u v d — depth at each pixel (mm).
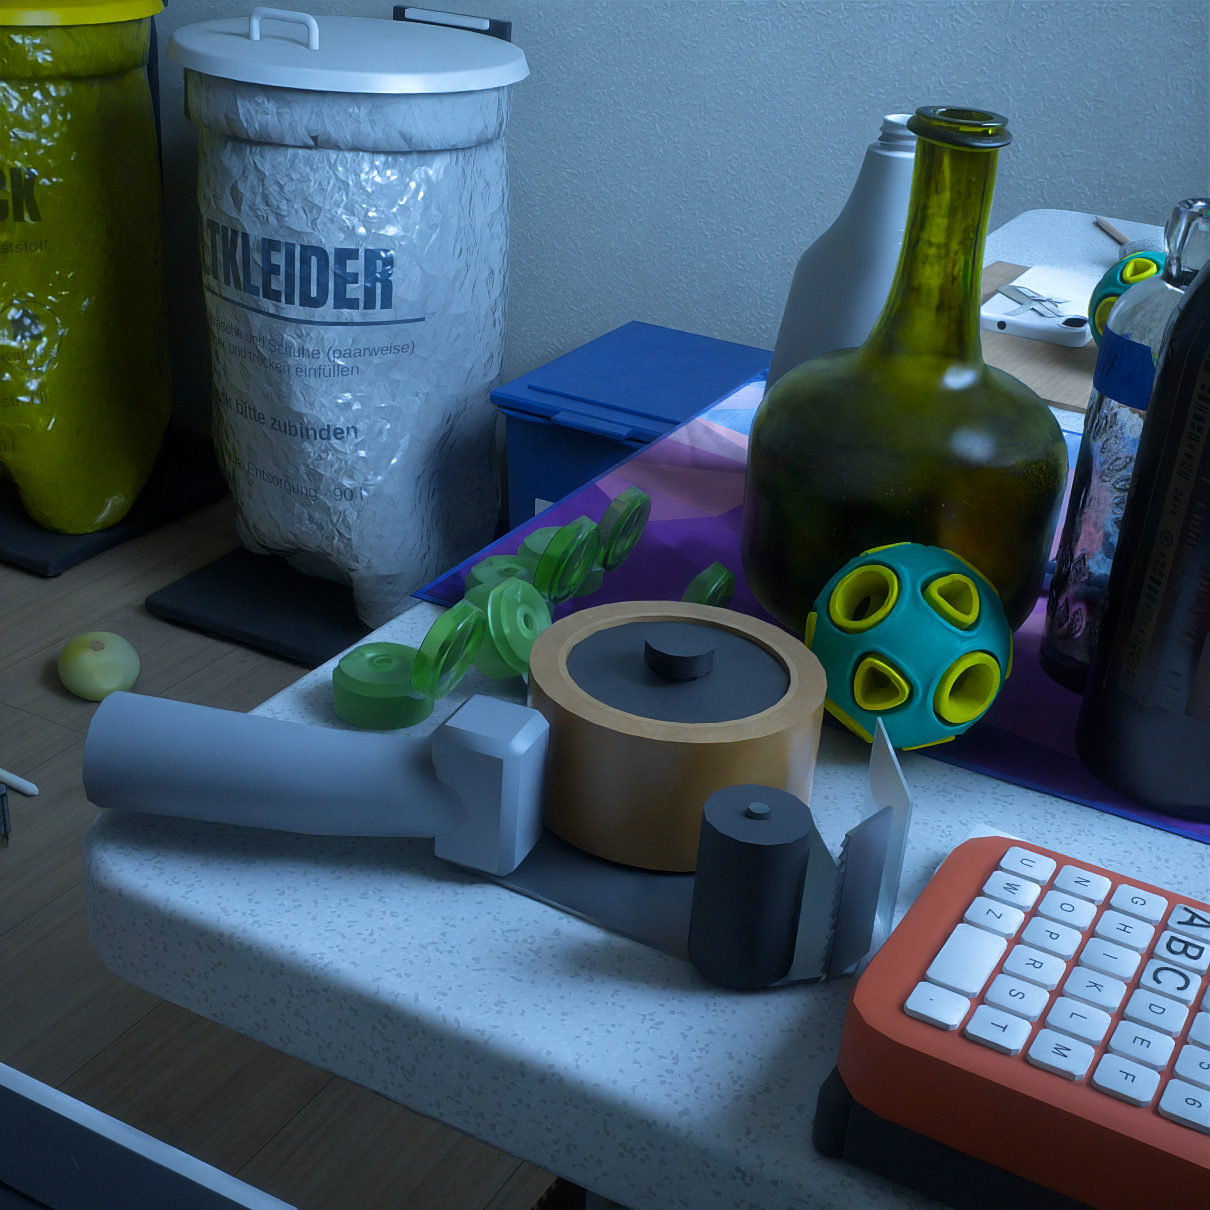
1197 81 1865
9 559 2366
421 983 501
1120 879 493
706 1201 462
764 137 2118
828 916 541
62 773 1934
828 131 2078
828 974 510
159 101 2459
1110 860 585
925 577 606
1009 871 490
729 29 2090
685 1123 459
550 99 2236
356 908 531
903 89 2017
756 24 2072
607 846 555
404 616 711
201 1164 303
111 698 550
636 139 2199
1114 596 610
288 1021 517
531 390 1952
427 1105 501
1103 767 623
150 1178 294
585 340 2342
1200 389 556
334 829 540
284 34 1959
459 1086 492
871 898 514
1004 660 616
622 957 518
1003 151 1989
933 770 630
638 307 2285
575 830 560
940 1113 424
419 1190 1414
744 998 505
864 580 620
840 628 619
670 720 548
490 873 547
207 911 524
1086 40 1903
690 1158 459
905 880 566
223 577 2333
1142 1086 411
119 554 2452
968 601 609
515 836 539
